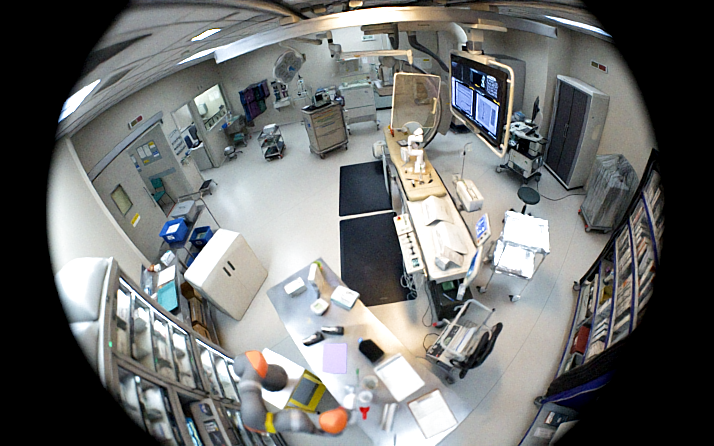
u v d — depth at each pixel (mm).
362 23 1780
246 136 7678
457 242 2172
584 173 3179
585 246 2559
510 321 2196
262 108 6957
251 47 1822
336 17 1746
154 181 4822
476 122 2707
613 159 2459
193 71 4889
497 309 2352
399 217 2588
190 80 4804
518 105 4156
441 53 6313
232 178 5576
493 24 1693
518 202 3517
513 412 1417
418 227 2468
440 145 5175
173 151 4283
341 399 1298
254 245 3743
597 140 2704
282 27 1749
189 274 2288
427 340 2287
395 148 3590
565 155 3317
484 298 2498
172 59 1954
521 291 2200
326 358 1537
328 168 5107
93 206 1571
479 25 1719
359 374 1427
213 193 5222
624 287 1003
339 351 1569
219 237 2680
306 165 5360
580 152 2881
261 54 6147
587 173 3181
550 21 2266
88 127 1911
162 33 794
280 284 2098
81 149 1818
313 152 5781
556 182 3695
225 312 2609
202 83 5383
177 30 915
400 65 3611
